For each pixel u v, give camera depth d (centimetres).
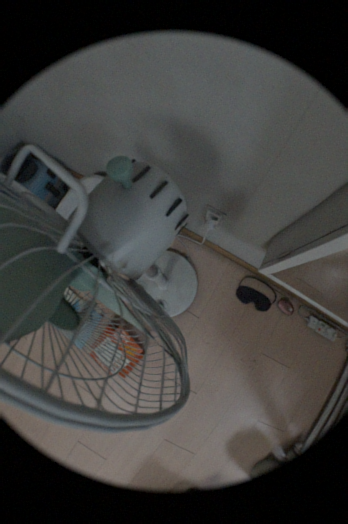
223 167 40.7
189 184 55.0
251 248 70.3
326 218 27.7
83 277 19.0
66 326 19.6
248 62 18.1
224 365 81.9
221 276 90.6
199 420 76.5
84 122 50.0
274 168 32.6
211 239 85.4
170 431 75.6
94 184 77.5
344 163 22.6
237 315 86.5
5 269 9.0
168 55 22.0
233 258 88.4
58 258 16.4
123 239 17.1
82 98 39.7
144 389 80.7
